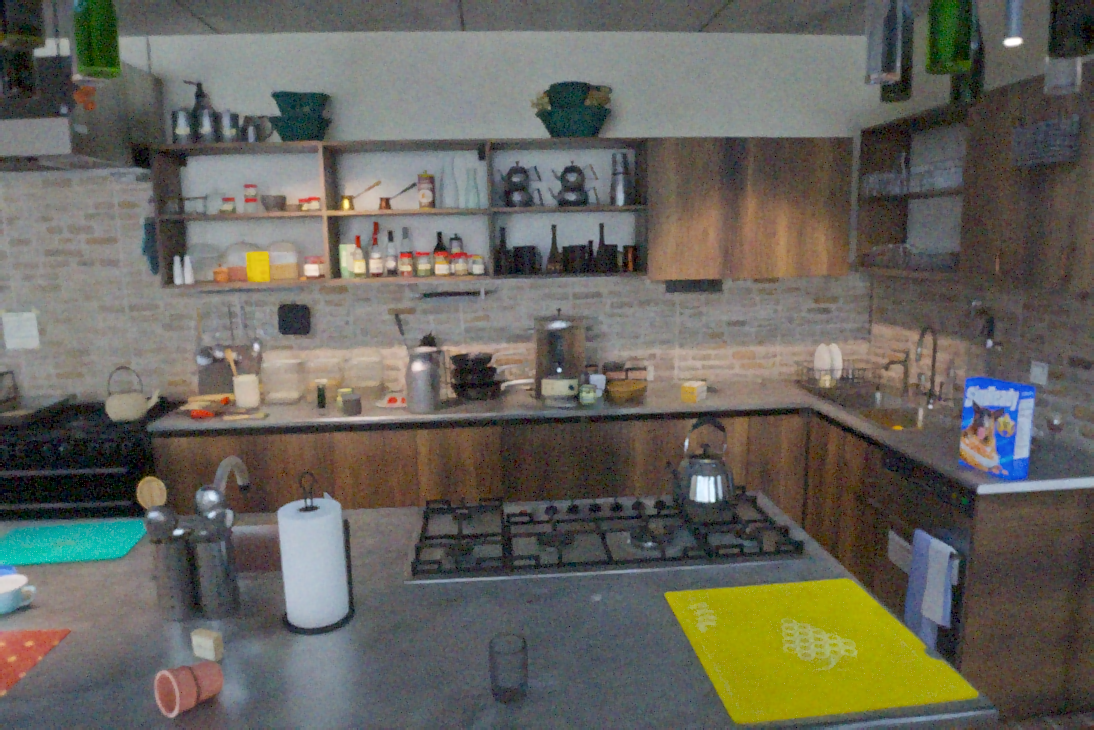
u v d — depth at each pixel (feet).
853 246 13.622
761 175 12.118
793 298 13.664
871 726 3.839
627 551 6.063
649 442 11.885
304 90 12.393
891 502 9.591
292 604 4.907
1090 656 8.272
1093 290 7.432
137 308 12.743
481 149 12.599
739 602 5.158
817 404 11.696
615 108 12.859
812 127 13.188
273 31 12.073
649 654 4.560
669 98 12.903
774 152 12.070
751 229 12.257
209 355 12.788
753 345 13.764
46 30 11.412
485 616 5.076
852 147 12.159
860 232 12.316
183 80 11.975
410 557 6.022
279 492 11.536
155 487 5.215
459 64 12.526
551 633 4.836
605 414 11.680
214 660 4.527
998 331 10.213
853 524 10.654
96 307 12.696
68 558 6.017
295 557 4.820
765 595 5.250
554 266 12.335
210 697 4.110
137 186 12.415
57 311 12.651
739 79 12.942
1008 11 5.121
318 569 4.850
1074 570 8.053
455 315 13.232
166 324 12.842
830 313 13.784
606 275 12.260
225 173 12.451
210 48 12.153
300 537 4.789
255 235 12.665
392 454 11.577
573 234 13.105
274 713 4.017
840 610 5.001
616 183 12.212
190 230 12.561
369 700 4.134
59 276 12.556
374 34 12.331
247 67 12.254
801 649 4.533
